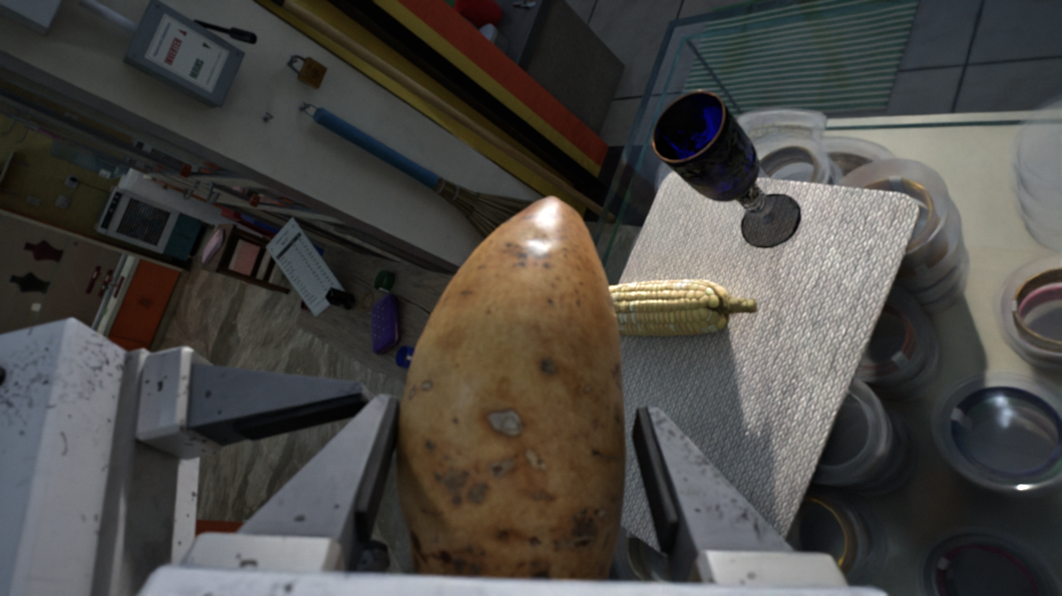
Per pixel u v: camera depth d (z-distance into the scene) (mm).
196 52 1051
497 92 1625
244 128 1191
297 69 1240
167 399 129
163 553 127
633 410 488
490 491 103
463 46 1523
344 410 134
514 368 106
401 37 1395
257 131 1209
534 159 1766
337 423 2632
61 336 121
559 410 106
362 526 99
